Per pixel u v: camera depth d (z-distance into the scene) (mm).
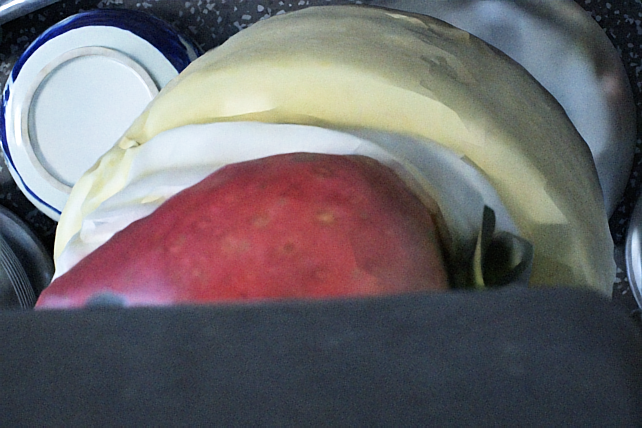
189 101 108
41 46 294
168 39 297
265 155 99
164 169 102
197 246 85
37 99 294
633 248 336
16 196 345
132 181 103
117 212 99
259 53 110
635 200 336
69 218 116
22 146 296
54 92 294
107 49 289
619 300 342
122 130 294
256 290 82
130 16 298
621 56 332
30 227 344
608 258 117
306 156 91
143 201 99
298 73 105
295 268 82
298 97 105
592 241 109
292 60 106
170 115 109
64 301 95
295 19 123
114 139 295
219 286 83
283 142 99
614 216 338
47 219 345
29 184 299
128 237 92
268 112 105
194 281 84
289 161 90
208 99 107
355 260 82
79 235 106
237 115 107
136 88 293
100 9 302
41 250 343
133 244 91
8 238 311
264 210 85
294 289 81
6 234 338
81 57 290
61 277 97
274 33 117
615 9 330
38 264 342
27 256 339
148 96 293
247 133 100
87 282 93
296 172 88
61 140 295
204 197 89
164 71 292
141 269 88
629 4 329
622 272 341
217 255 84
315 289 81
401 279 83
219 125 101
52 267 344
